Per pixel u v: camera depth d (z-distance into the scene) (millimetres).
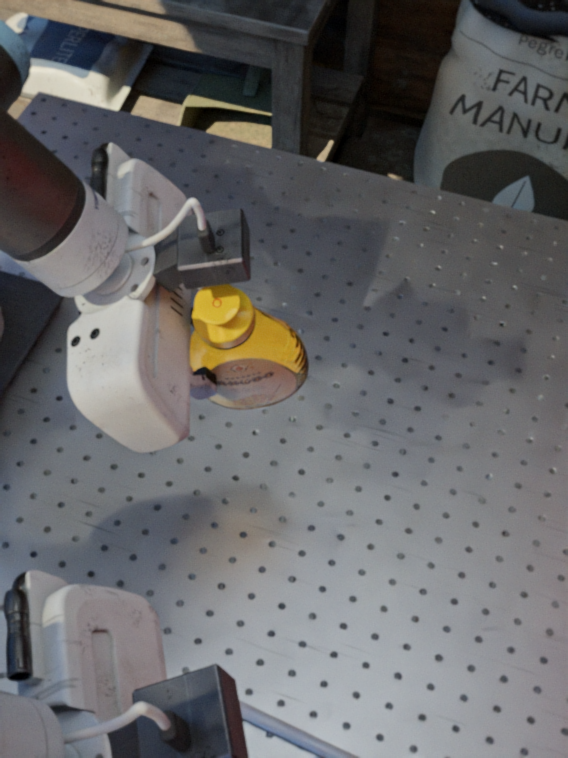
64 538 908
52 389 1002
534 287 1093
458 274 1102
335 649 854
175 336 717
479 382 1018
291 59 1654
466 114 1864
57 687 509
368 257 1113
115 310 676
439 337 1050
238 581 888
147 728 472
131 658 551
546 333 1057
